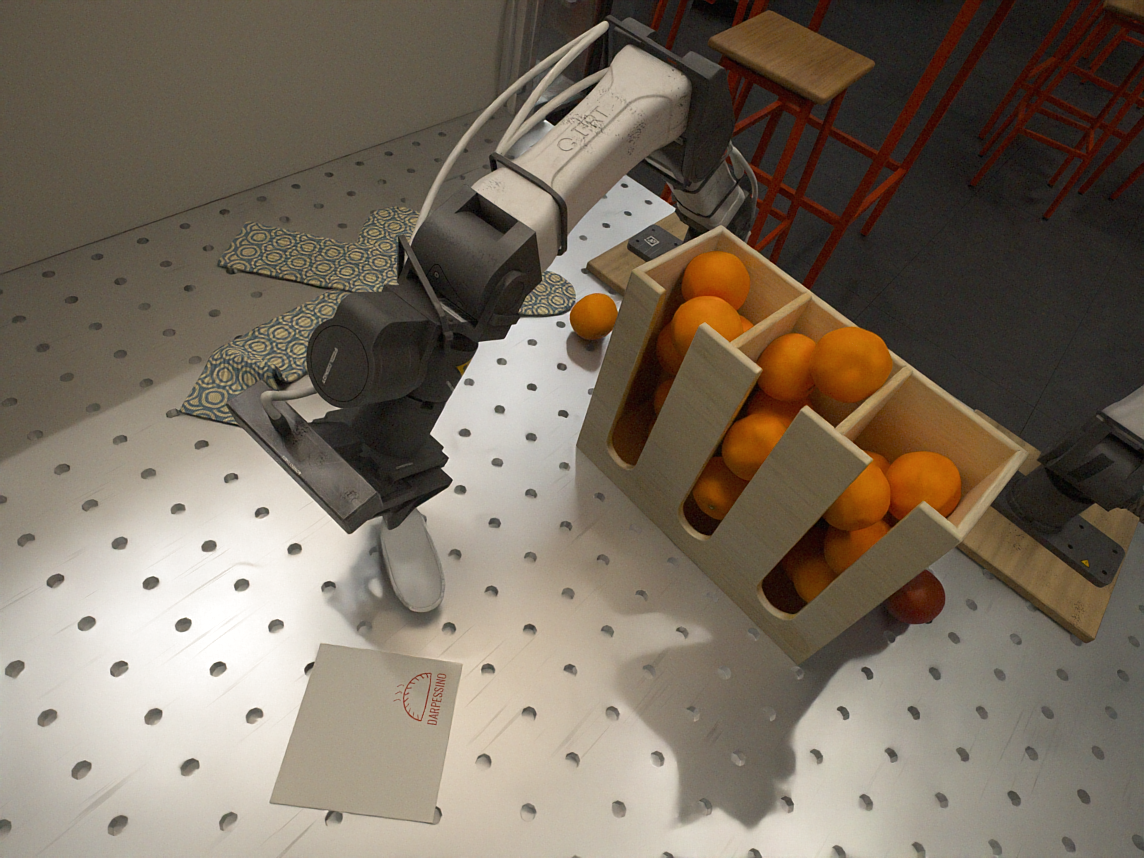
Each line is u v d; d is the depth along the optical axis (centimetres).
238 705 54.2
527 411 77.4
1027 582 74.1
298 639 58.0
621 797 55.2
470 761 54.8
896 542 49.5
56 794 48.7
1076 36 275.8
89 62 69.1
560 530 69.0
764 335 56.1
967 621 71.3
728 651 64.5
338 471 45.6
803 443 51.6
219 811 49.8
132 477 64.0
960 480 54.1
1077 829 60.5
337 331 43.0
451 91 107.0
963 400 215.1
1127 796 63.2
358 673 57.1
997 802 60.6
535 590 64.6
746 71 164.9
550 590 64.9
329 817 51.8
